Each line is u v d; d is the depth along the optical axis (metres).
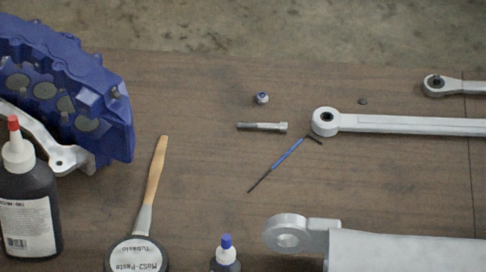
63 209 1.497
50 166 1.361
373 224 1.497
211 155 1.559
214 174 1.539
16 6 2.977
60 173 1.479
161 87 1.632
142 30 2.937
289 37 2.937
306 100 1.625
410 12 3.006
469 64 2.898
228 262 1.369
